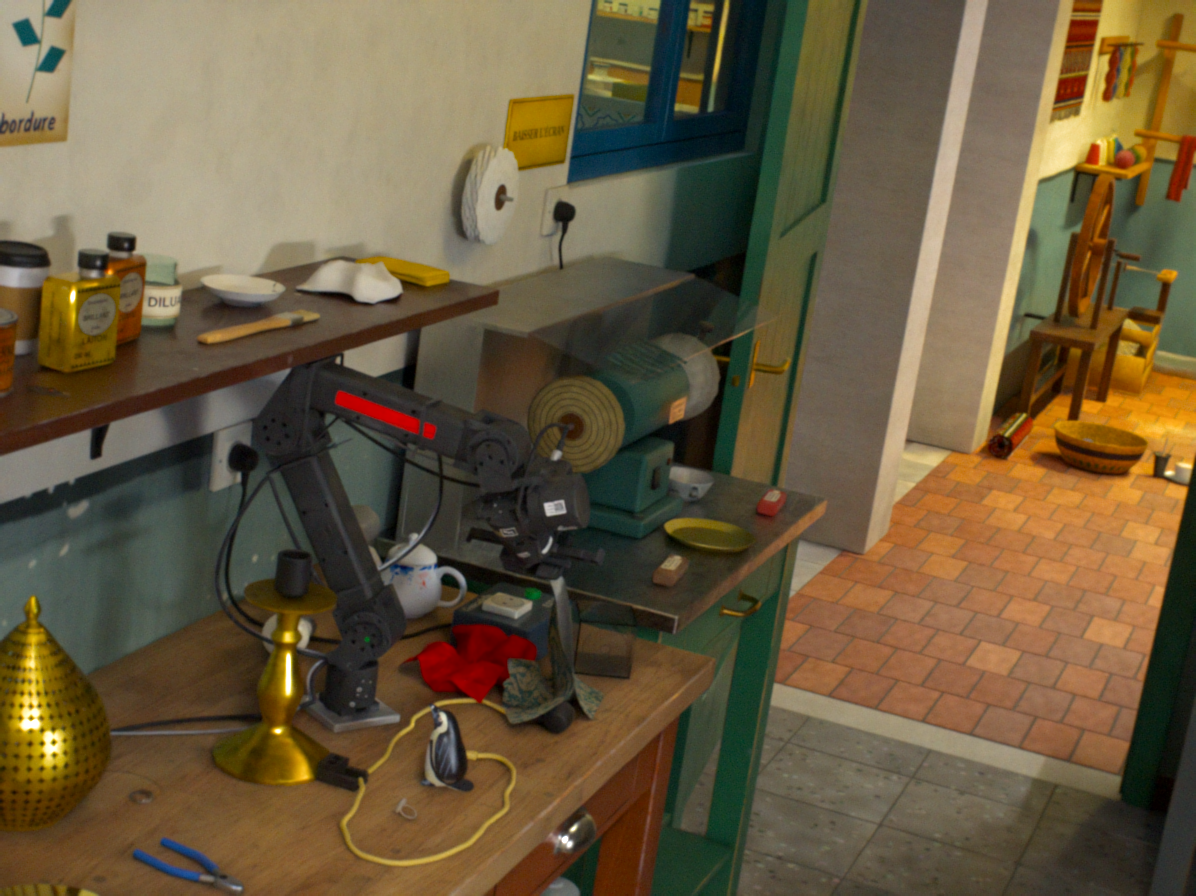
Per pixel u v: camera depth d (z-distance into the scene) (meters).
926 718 5.033
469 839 2.151
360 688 2.399
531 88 3.288
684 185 4.109
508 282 3.381
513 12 3.157
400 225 2.961
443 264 3.128
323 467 2.360
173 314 2.243
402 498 3.102
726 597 3.302
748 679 3.682
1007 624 5.830
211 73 2.406
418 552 2.758
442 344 3.027
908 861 4.233
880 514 6.382
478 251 3.239
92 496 2.375
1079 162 9.148
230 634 2.631
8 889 1.907
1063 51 7.622
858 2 4.439
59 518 2.322
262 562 2.801
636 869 2.793
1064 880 4.247
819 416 6.262
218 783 2.208
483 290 2.707
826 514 6.314
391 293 2.552
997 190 7.520
